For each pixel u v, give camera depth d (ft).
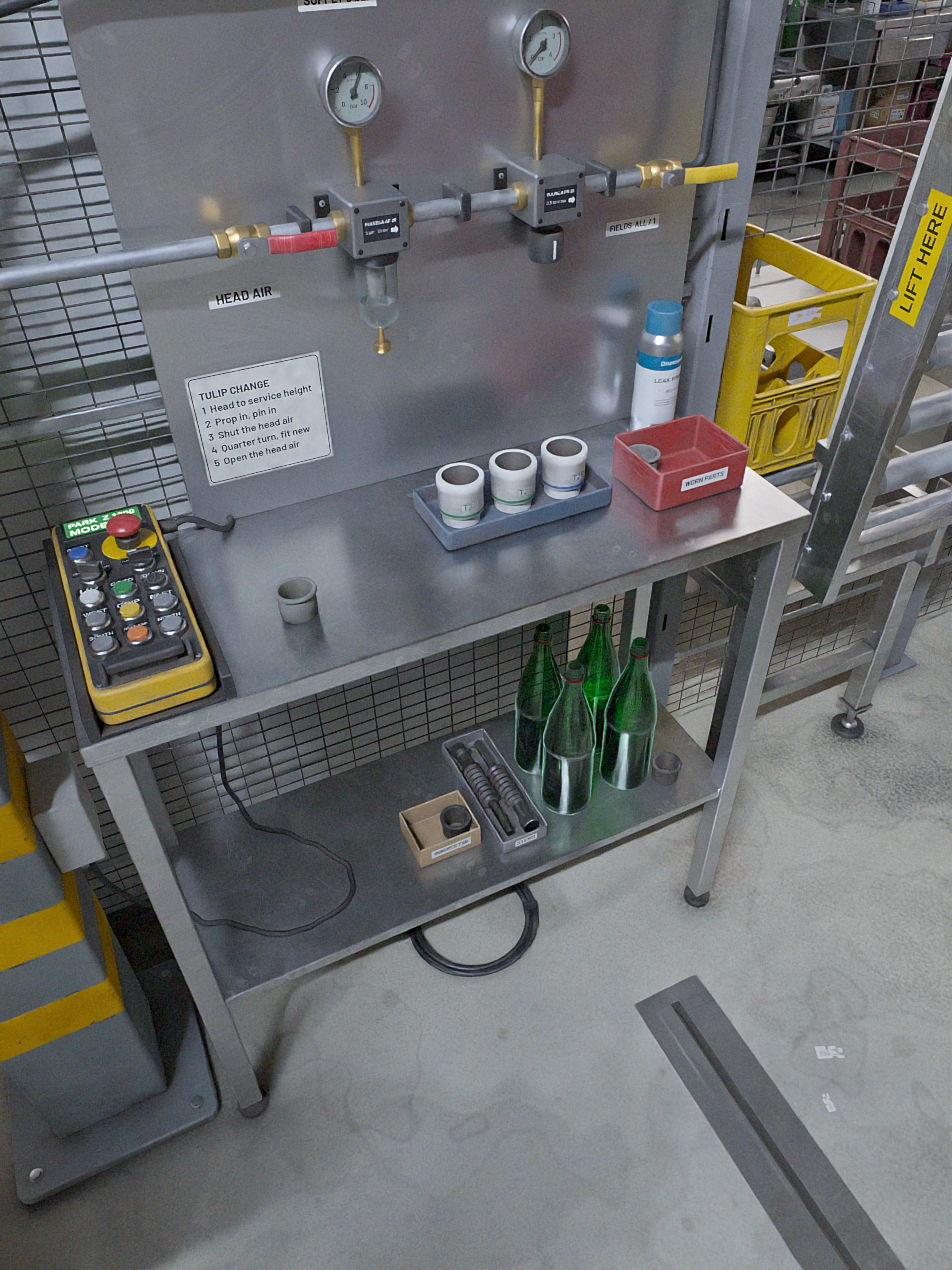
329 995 5.684
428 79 3.421
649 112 3.877
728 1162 4.949
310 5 3.120
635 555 3.914
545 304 4.203
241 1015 5.596
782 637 8.118
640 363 4.425
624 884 6.250
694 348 4.816
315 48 3.202
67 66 3.170
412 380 4.134
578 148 3.833
